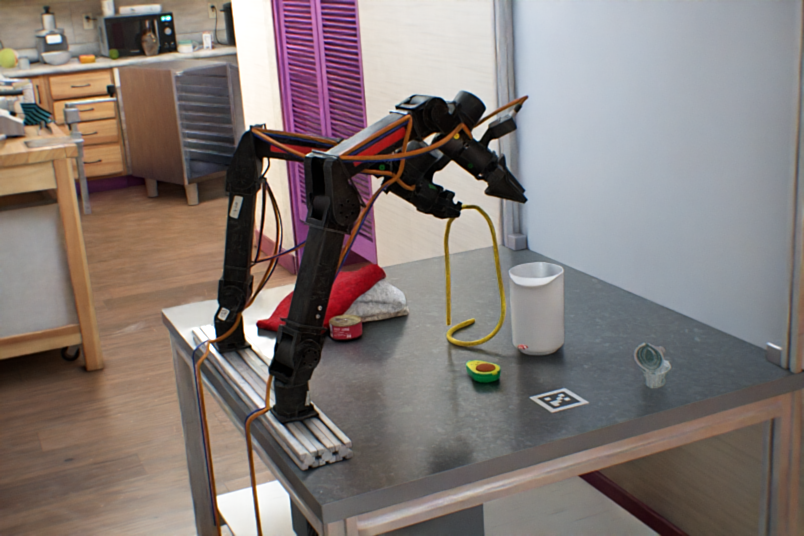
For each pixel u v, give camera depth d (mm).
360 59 4188
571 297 2500
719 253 2196
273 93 5275
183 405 2634
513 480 1813
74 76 7414
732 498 2530
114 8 7997
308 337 1861
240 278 2178
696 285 2282
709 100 2139
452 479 1734
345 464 1767
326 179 1815
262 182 2143
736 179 2110
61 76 7384
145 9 7835
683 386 1978
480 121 2014
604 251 2577
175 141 6980
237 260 2167
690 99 2191
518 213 2924
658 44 2252
